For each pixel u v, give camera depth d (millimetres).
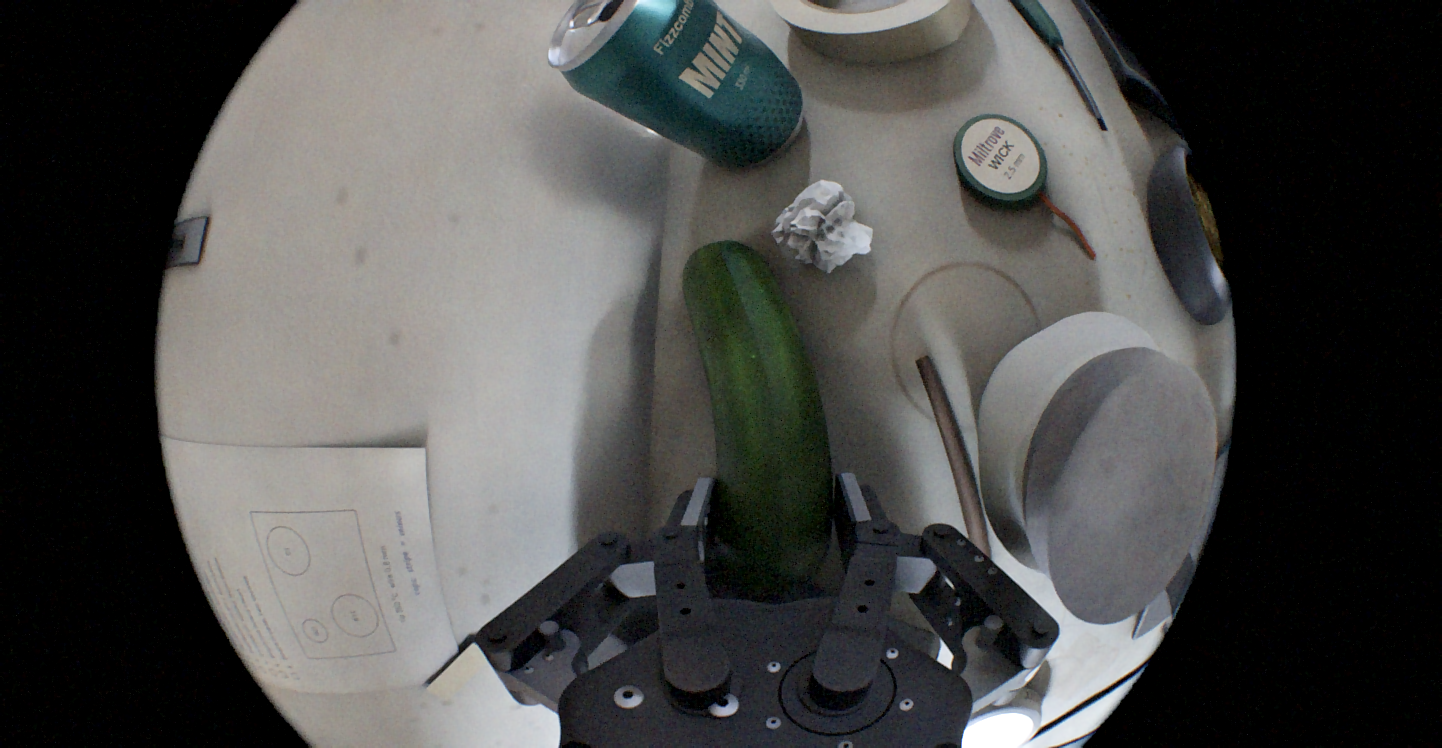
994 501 70
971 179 113
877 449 151
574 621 86
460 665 152
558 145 193
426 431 155
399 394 144
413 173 135
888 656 58
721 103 134
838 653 55
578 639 79
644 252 253
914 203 138
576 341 220
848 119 154
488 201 168
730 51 119
